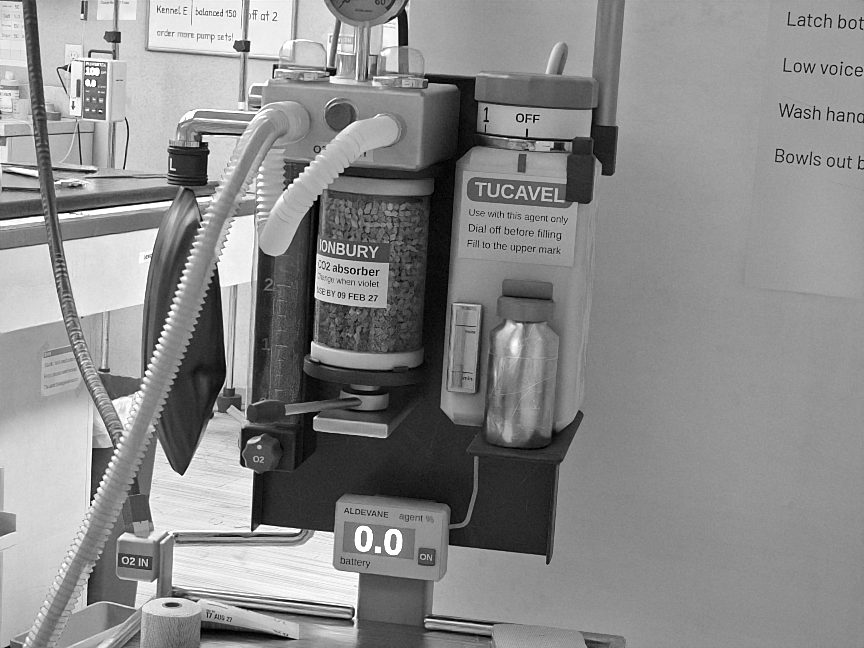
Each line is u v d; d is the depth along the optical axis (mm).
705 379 1574
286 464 1518
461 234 1396
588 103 1405
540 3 1593
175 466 1489
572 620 1652
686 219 1564
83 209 3467
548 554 1546
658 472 1602
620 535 1623
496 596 1680
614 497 1621
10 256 3087
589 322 1488
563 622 1656
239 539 1615
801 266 1526
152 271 1477
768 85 1520
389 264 1412
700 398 1578
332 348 1429
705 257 1561
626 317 1596
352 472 1592
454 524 1523
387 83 1350
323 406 1427
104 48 6040
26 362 3443
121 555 1535
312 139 1360
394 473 1585
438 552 1515
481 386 1412
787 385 1546
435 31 1636
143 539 1532
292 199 1218
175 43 5918
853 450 1530
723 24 1530
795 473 1552
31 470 3500
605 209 1592
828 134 1506
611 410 1612
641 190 1577
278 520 1610
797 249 1526
